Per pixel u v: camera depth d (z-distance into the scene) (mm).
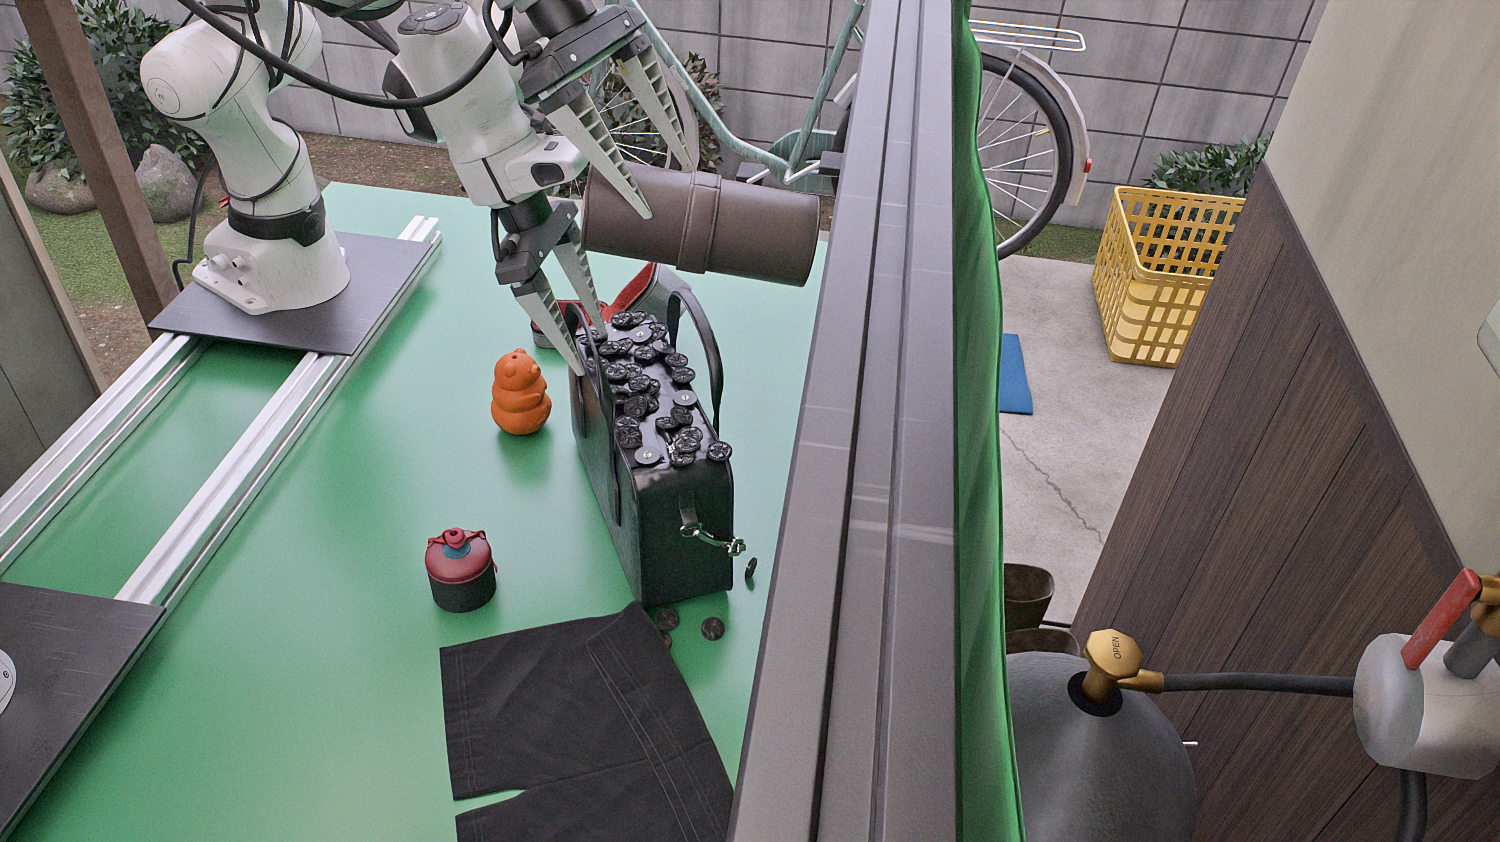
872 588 228
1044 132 2763
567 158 991
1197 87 3687
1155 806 1124
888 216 353
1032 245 3967
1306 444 1182
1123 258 2811
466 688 1058
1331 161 1226
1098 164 3920
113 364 3144
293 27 1301
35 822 933
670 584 1118
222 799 959
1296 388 1228
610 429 1051
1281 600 1189
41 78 3842
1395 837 782
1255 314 1385
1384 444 1012
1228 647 1318
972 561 264
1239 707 1260
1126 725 1121
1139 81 3705
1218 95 3687
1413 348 991
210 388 1396
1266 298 1356
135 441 1311
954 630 209
